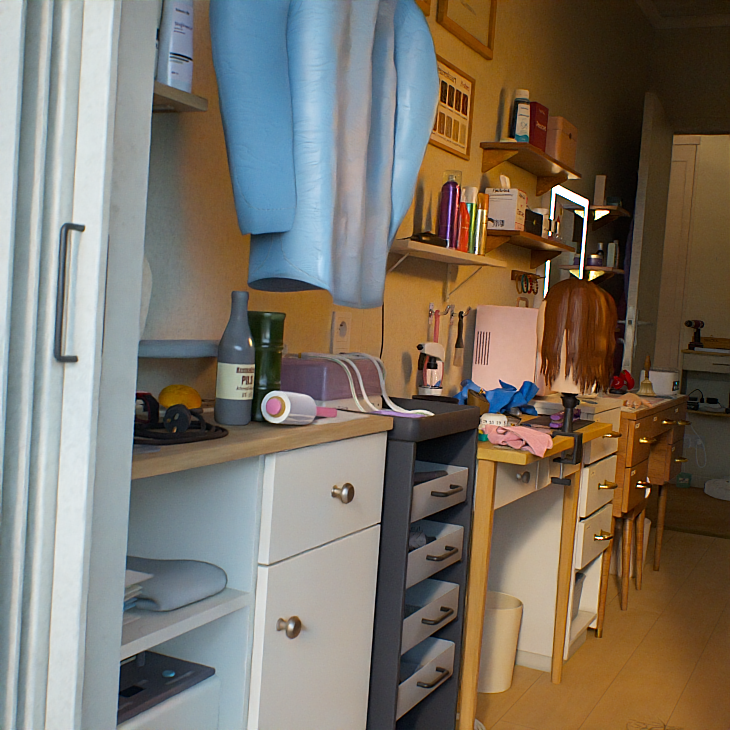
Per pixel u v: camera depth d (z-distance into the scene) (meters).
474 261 2.739
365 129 1.665
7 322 0.890
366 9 1.650
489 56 3.054
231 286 1.957
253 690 1.514
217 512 1.521
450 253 2.561
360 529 1.775
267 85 1.485
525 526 3.055
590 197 4.385
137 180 1.016
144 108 1.016
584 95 4.149
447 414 1.980
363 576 1.803
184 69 1.483
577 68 4.019
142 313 1.200
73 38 0.928
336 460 1.668
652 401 3.821
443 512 2.194
